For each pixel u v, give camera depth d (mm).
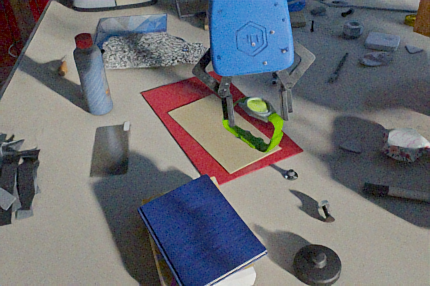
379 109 1005
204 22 1374
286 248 738
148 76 1158
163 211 754
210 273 654
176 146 945
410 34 1253
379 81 1087
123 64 1176
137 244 759
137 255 743
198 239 701
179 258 682
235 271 659
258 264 718
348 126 965
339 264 691
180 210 749
